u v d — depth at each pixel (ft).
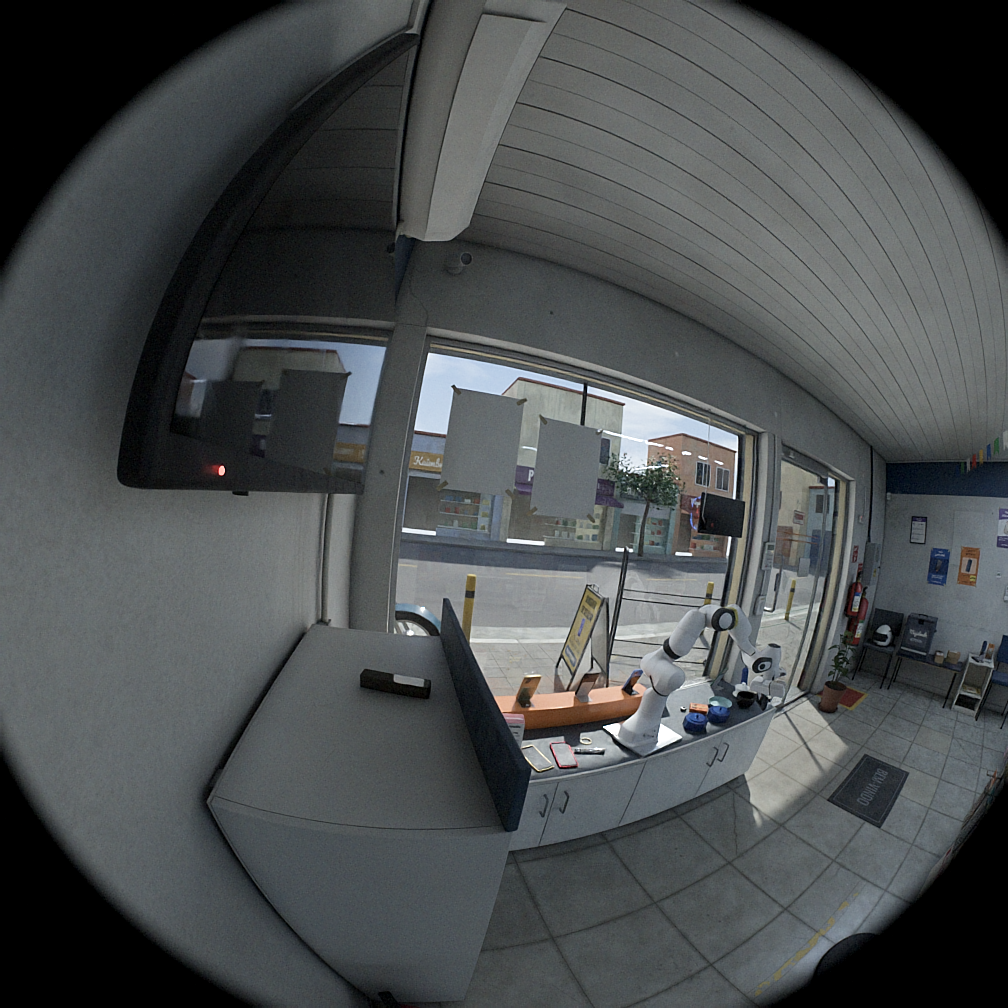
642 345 5.047
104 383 0.293
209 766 0.600
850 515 7.801
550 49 0.956
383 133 0.575
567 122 1.903
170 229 0.290
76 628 0.243
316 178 0.413
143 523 0.484
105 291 0.208
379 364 2.173
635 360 5.014
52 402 0.172
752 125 1.199
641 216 3.184
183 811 0.377
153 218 0.226
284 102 0.304
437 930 0.663
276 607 1.451
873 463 8.317
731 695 5.490
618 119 1.737
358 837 0.596
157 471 0.287
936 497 6.422
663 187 2.572
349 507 3.559
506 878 2.943
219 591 0.875
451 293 4.212
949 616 5.133
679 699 5.521
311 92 0.348
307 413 0.904
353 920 0.570
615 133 1.942
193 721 0.594
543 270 4.550
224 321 0.359
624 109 1.583
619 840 3.693
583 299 4.742
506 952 1.610
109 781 0.183
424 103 1.063
